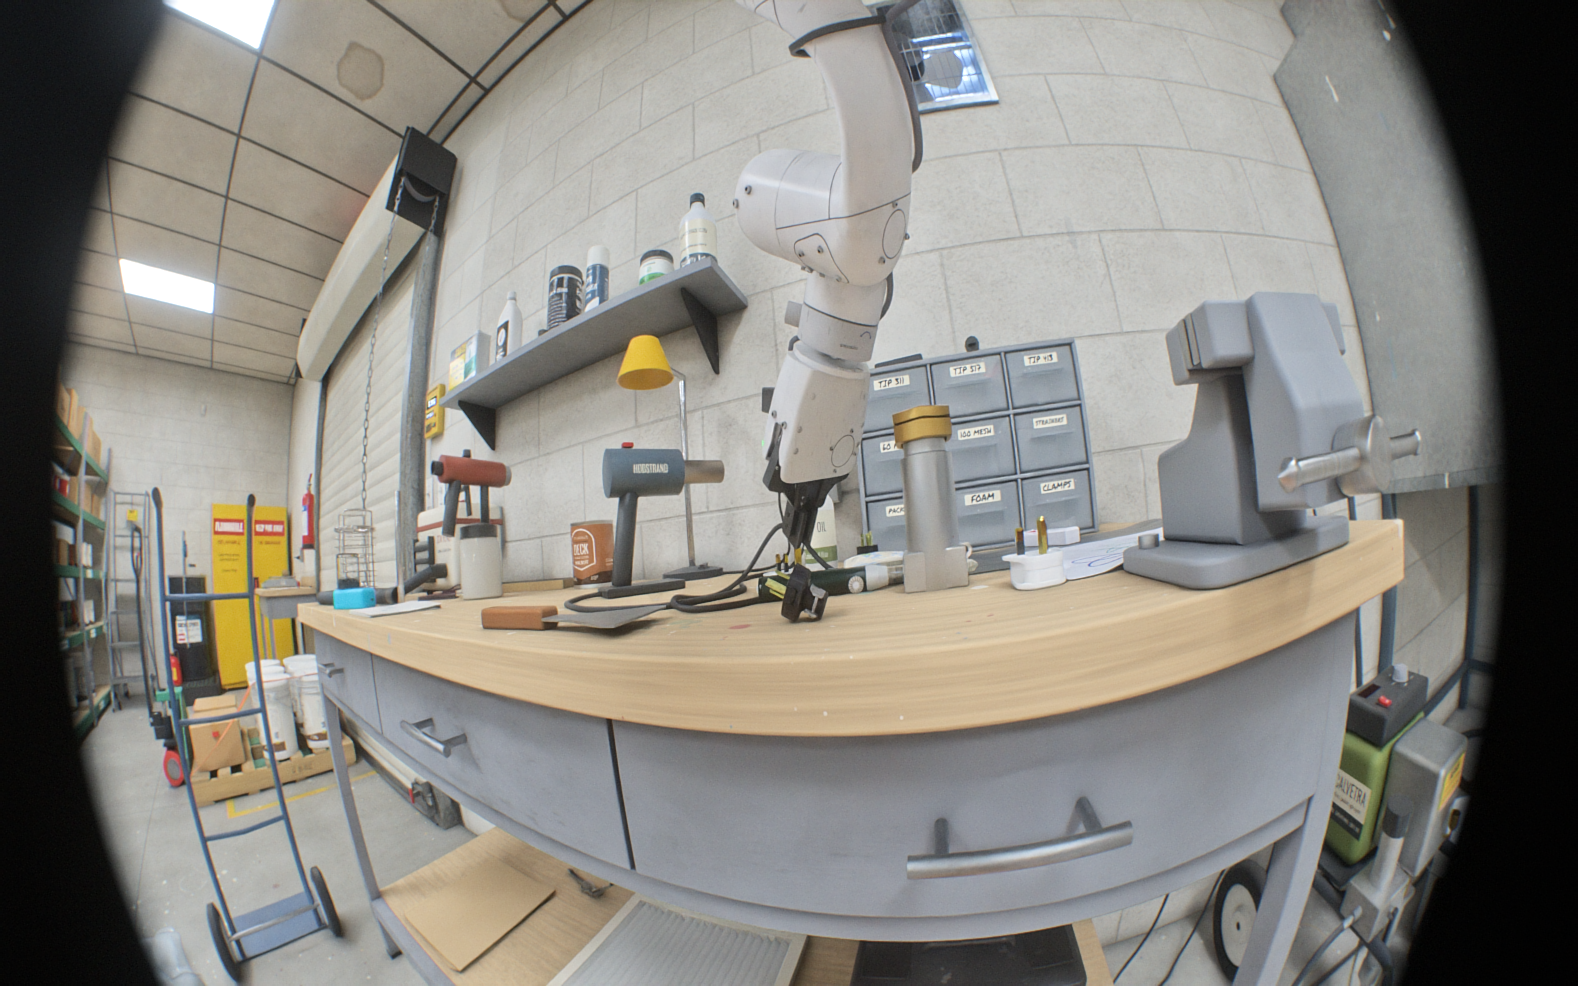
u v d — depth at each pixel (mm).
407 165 1268
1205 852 165
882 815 248
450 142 1702
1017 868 180
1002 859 184
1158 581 214
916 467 388
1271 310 121
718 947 796
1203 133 619
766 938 813
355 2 729
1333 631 132
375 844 1089
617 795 316
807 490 490
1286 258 536
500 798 371
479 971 604
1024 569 299
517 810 361
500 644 317
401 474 1462
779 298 997
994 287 837
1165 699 190
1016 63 805
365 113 1255
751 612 405
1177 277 681
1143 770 192
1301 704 142
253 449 2591
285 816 587
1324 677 133
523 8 1253
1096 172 747
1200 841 168
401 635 391
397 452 1589
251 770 930
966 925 231
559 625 410
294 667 1569
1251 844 152
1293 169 487
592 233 1212
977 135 846
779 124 1015
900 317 905
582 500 1173
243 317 1780
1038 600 257
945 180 873
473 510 1008
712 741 287
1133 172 711
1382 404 354
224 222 990
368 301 1750
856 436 454
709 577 911
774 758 272
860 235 256
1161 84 656
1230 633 150
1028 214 809
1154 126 678
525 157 1387
